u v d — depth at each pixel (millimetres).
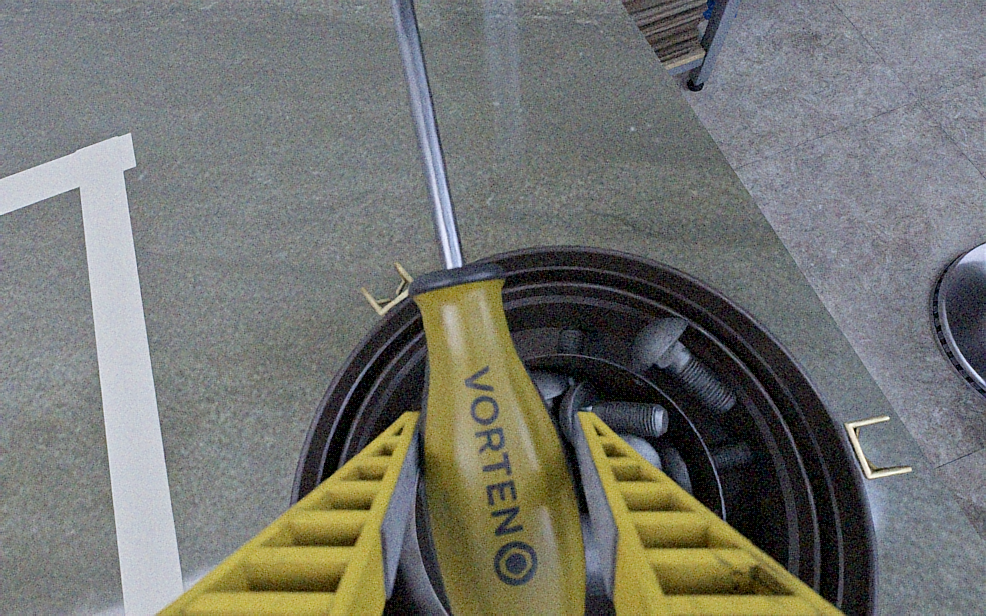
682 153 328
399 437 124
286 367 299
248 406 292
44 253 338
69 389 304
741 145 1387
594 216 317
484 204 326
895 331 1189
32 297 327
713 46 1310
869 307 1212
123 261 331
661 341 214
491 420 118
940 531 246
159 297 320
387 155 344
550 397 231
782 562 216
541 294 253
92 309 321
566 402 230
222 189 344
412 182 335
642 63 354
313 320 307
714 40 1291
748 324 214
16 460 292
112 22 407
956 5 1492
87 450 291
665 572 82
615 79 351
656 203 317
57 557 272
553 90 352
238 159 352
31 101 384
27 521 280
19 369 311
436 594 205
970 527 246
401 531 106
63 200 351
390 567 95
